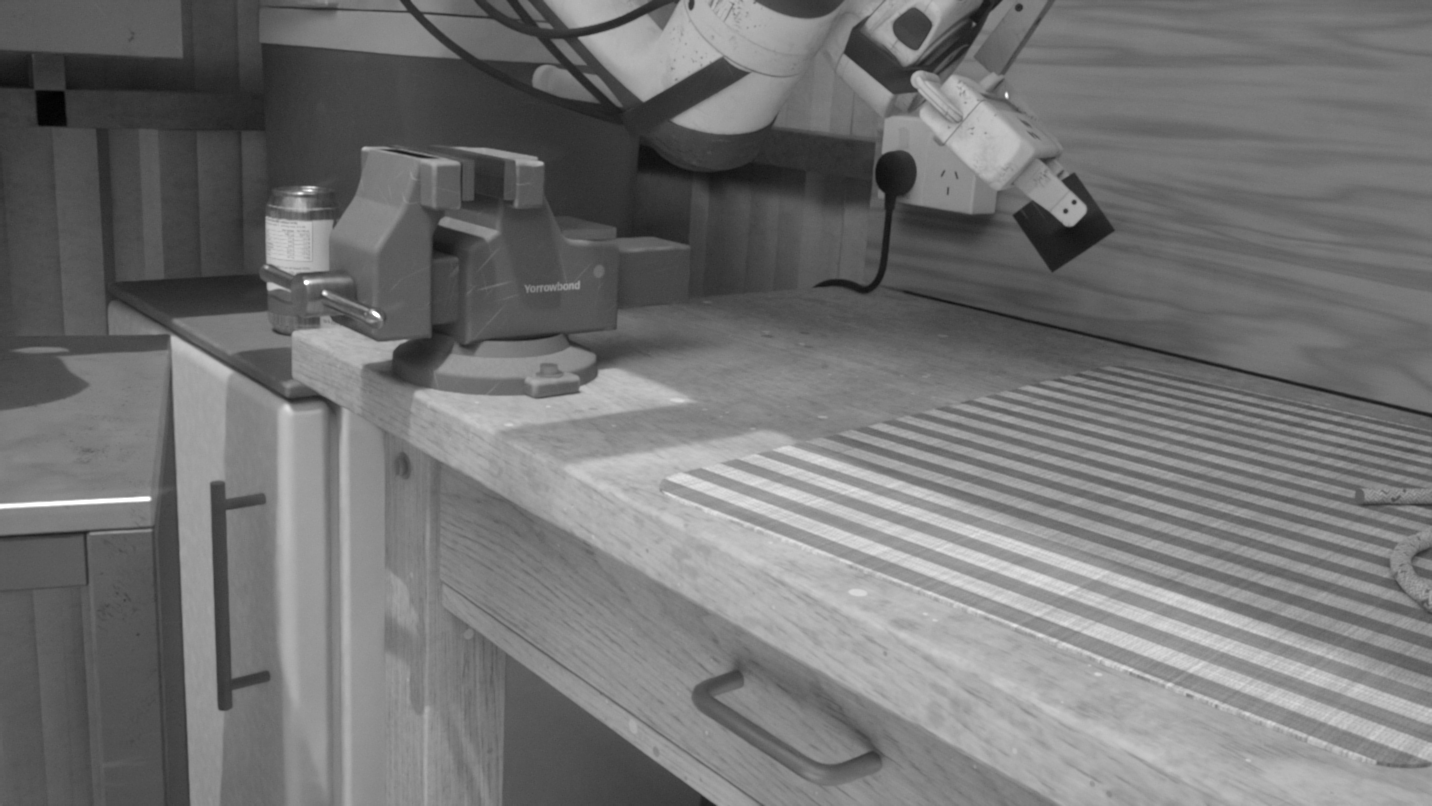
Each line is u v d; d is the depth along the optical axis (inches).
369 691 45.86
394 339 32.01
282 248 46.75
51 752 61.40
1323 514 27.58
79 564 25.89
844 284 51.40
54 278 56.70
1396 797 16.78
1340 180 38.05
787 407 33.60
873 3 35.11
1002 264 47.71
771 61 33.74
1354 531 26.63
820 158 54.94
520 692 50.01
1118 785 17.92
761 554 23.61
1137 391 37.38
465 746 40.34
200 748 52.08
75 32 43.48
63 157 55.80
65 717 61.42
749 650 27.44
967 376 38.20
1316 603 22.78
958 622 21.24
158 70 57.33
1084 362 41.03
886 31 34.67
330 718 45.24
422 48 44.21
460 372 32.95
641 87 36.00
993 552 24.23
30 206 55.45
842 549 23.91
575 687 33.27
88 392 32.88
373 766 46.68
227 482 46.10
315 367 37.57
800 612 22.58
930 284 50.45
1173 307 42.62
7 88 52.46
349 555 44.16
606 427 30.85
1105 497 27.80
